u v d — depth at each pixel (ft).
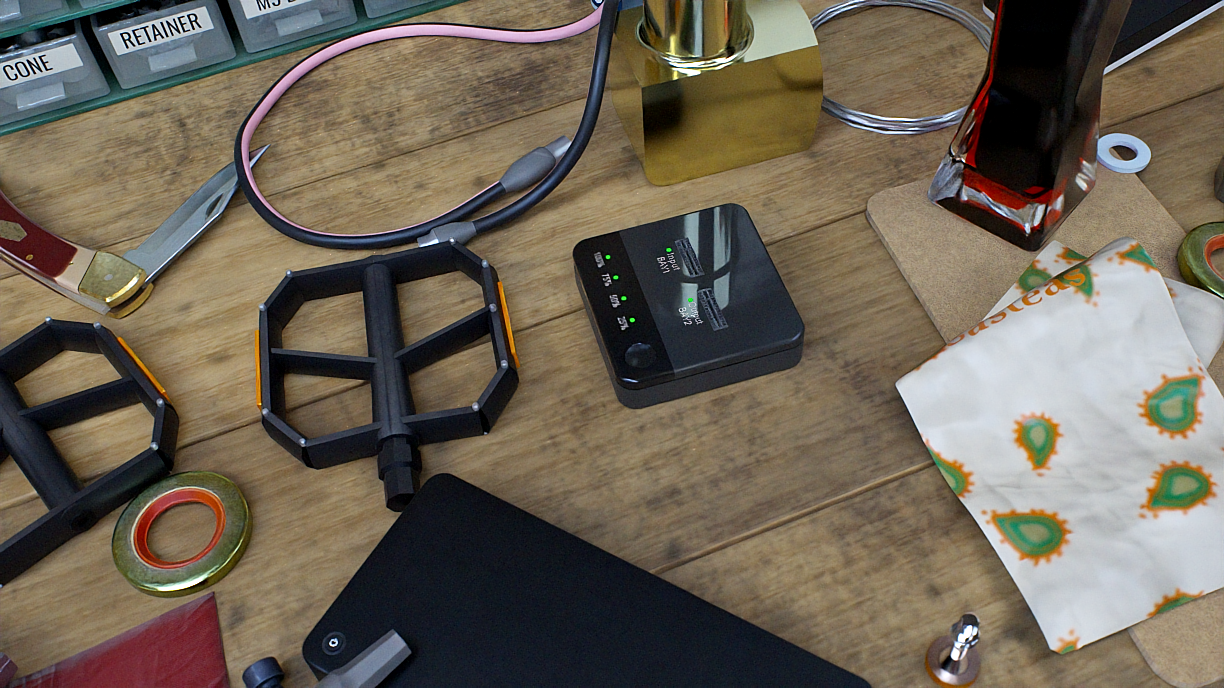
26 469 1.535
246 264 1.796
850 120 1.909
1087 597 1.326
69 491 1.502
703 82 1.702
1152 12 1.893
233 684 1.384
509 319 1.645
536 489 1.521
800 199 1.808
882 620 1.383
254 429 1.606
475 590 1.359
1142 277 1.475
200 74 2.070
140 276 1.734
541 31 2.048
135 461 1.518
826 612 1.393
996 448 1.481
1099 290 1.480
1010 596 1.391
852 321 1.657
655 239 1.687
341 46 2.078
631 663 1.293
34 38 2.040
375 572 1.381
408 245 1.799
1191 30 1.993
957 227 1.731
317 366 1.618
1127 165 1.774
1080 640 1.315
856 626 1.380
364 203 1.861
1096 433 1.451
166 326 1.730
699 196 1.825
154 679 1.388
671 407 1.586
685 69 1.693
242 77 2.073
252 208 1.870
